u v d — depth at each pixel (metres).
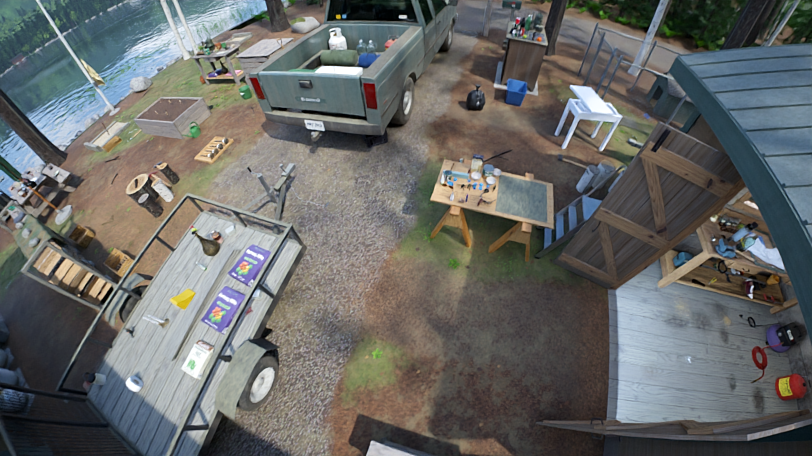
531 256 3.037
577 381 2.226
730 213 2.132
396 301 2.782
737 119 1.089
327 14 4.218
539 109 4.805
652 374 2.165
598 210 2.113
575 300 2.703
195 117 4.806
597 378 2.220
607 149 4.156
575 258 2.694
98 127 5.615
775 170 0.833
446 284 2.878
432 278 2.923
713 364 2.104
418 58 4.123
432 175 3.805
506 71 5.040
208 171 4.052
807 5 13.770
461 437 2.027
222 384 1.749
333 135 4.409
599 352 2.363
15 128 3.457
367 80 2.914
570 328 2.533
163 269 2.494
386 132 4.079
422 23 3.993
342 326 2.634
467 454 1.940
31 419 0.913
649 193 1.736
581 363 2.321
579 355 2.368
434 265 3.011
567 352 2.396
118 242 3.249
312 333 2.589
